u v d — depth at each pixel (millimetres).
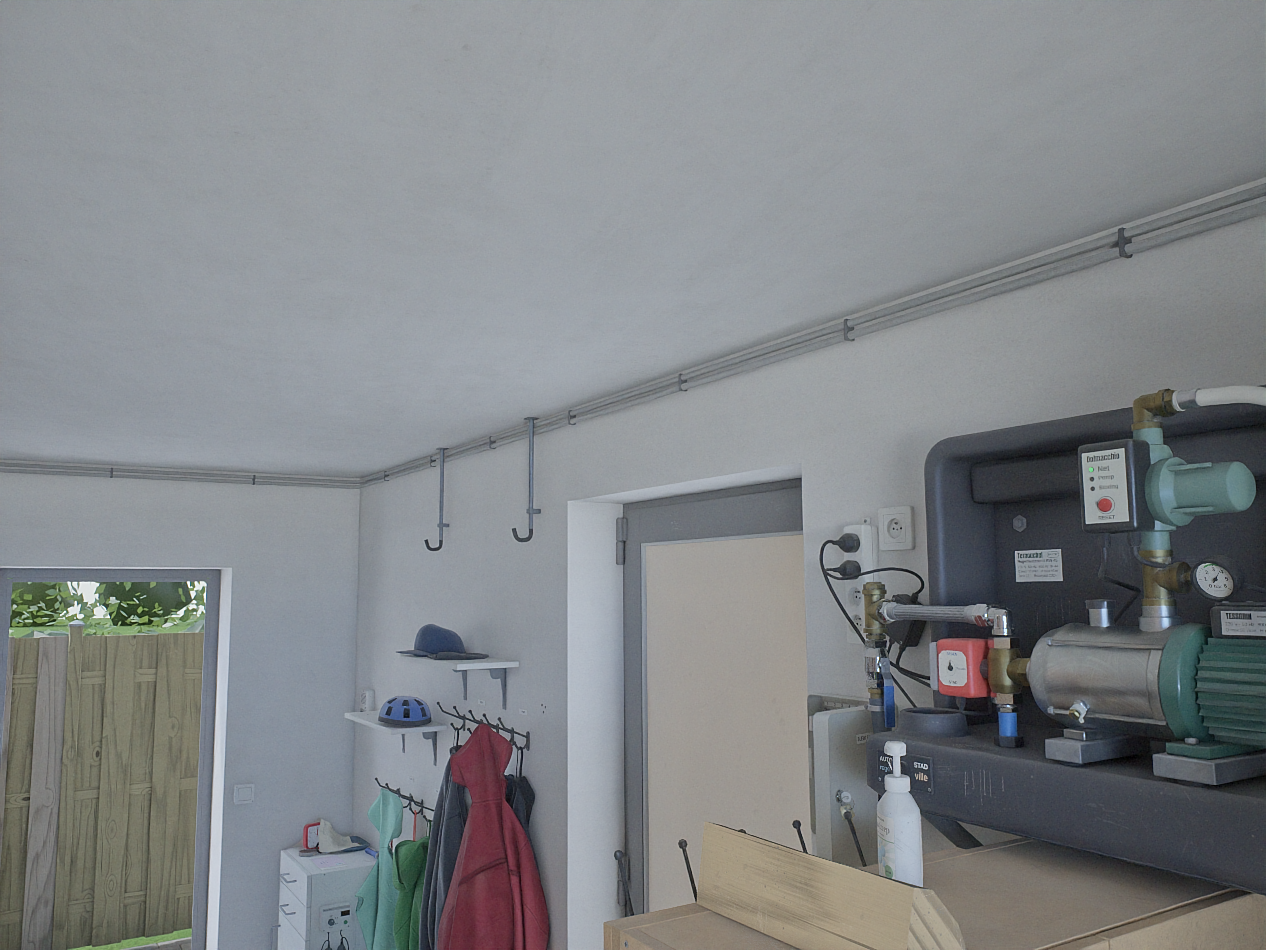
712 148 1269
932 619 1546
